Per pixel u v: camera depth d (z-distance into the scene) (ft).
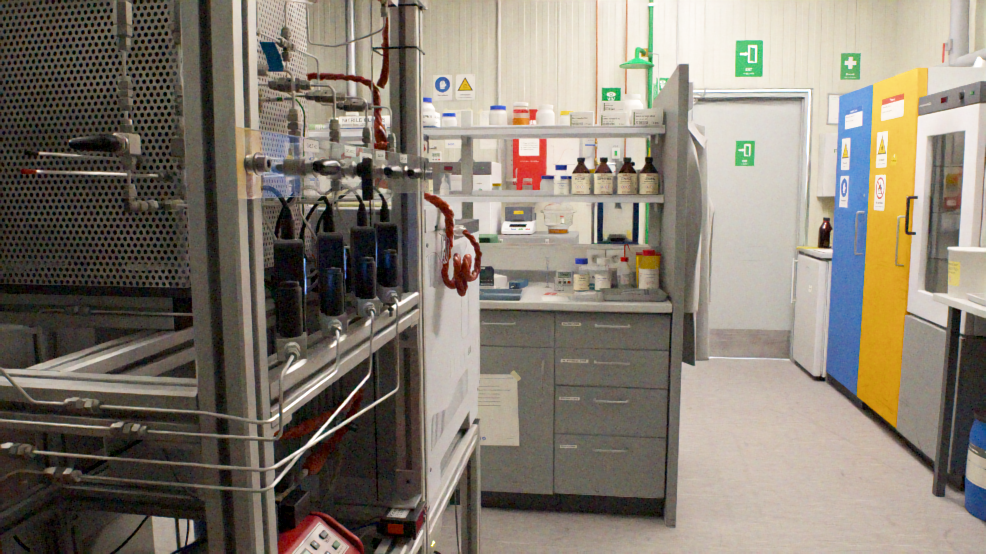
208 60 1.830
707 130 17.661
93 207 2.697
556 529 9.158
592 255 10.620
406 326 3.507
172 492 4.144
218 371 1.920
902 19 16.275
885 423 13.002
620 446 9.240
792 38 16.955
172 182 2.640
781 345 18.011
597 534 9.015
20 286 2.687
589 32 17.592
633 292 9.628
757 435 12.576
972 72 11.160
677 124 8.609
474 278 4.442
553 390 9.275
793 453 11.691
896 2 16.529
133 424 1.883
